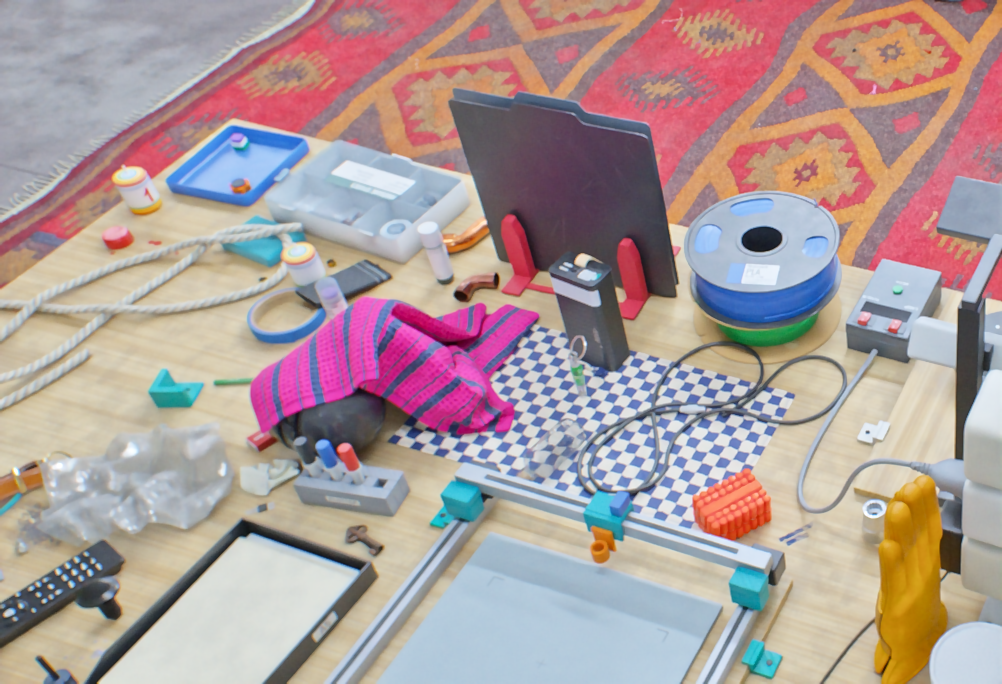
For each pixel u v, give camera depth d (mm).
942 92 3439
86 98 3516
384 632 1396
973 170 3194
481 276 1815
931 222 3057
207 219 1952
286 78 3562
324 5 3828
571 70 3563
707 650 1384
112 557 1500
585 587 1440
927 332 1386
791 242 1676
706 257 1660
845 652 1388
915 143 3282
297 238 1890
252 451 1626
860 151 3263
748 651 1376
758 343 1716
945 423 1601
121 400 1696
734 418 1634
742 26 3705
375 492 1528
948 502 1383
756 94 3461
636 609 1416
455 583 1451
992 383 1238
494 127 1678
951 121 3346
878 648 1378
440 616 1422
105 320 1796
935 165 3214
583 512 1427
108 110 3476
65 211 3172
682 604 1419
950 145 3272
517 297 1811
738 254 1663
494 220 1801
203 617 1440
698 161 3257
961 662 1263
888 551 1229
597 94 3479
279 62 3610
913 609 1300
